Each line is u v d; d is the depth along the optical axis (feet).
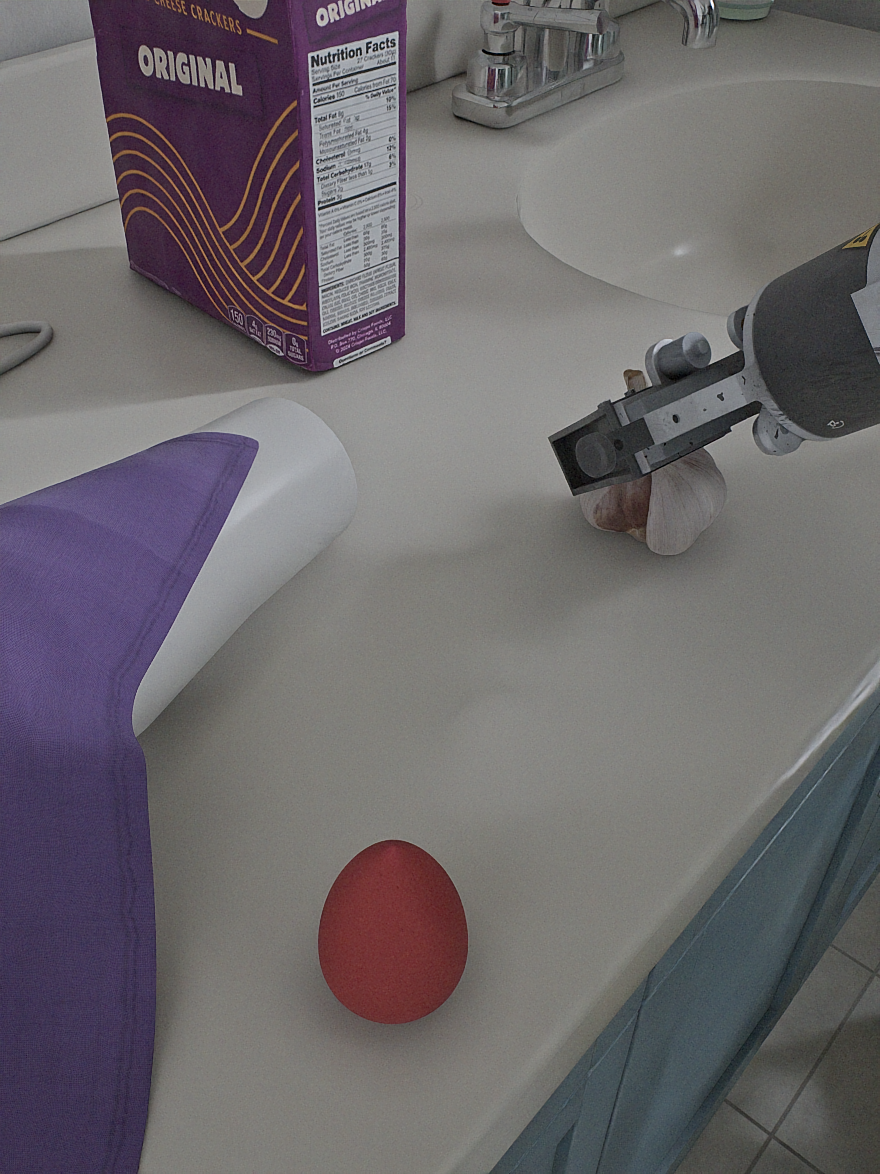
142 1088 0.948
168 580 1.119
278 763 1.220
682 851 1.143
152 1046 0.966
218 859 1.127
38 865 0.967
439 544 1.501
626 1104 1.968
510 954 1.054
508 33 2.561
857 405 1.109
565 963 1.048
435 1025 1.001
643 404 1.147
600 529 1.493
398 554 1.485
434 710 1.280
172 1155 0.916
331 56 1.514
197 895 1.096
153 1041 0.968
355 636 1.368
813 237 3.151
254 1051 0.981
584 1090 1.623
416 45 2.751
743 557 1.491
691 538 1.418
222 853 1.133
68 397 1.755
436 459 1.646
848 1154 3.578
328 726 1.260
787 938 2.941
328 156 1.594
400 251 1.787
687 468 1.420
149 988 0.983
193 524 1.172
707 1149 3.585
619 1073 1.773
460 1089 0.959
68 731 0.956
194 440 1.276
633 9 3.372
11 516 1.074
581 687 1.311
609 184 2.846
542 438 1.691
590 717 1.276
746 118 3.014
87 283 2.038
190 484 1.198
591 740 1.251
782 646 1.366
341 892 0.928
